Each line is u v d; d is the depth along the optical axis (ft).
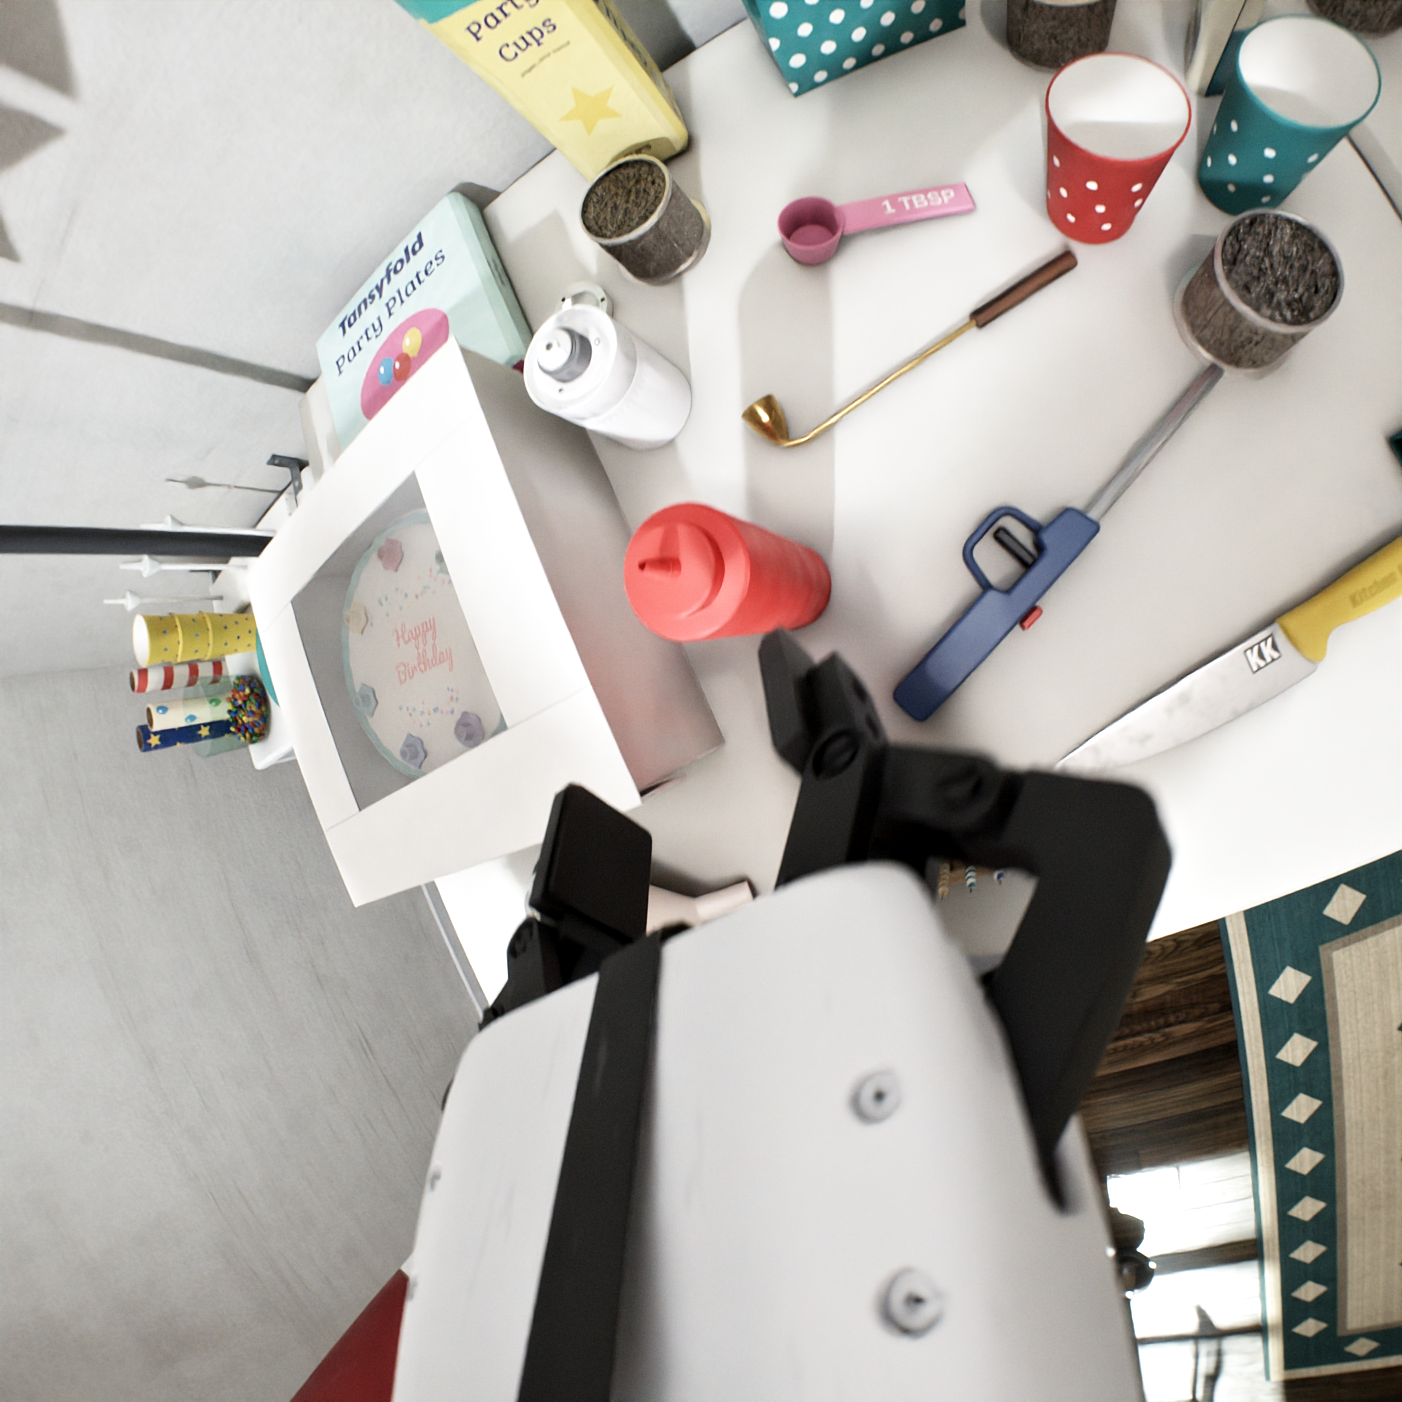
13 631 2.150
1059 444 0.984
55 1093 1.965
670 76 1.167
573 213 1.327
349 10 0.787
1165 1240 2.968
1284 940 2.623
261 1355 2.074
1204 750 0.934
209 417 1.781
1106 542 0.973
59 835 2.502
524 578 0.985
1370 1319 2.221
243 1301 2.183
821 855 0.270
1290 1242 2.544
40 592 2.043
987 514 1.058
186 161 0.918
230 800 3.600
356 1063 3.629
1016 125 0.894
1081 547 0.936
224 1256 2.250
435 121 1.155
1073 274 0.916
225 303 1.376
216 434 1.884
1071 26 0.709
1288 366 0.774
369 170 1.212
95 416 1.445
